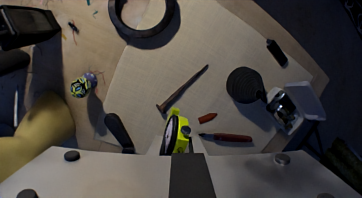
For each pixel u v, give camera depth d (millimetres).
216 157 61
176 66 395
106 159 57
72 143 435
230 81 404
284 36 398
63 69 358
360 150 2443
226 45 390
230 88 402
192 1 343
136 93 406
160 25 332
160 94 416
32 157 235
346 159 1305
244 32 383
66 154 54
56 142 324
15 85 348
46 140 288
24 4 281
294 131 534
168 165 56
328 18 1285
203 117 452
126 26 324
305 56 429
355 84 1680
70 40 337
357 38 1416
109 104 407
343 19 1303
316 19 1279
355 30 1371
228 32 379
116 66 376
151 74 394
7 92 350
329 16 1278
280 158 54
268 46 395
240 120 477
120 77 386
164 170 53
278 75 439
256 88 361
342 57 1483
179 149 129
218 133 477
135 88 401
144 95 411
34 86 360
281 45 407
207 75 413
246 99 380
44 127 294
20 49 316
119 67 377
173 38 369
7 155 188
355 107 1854
